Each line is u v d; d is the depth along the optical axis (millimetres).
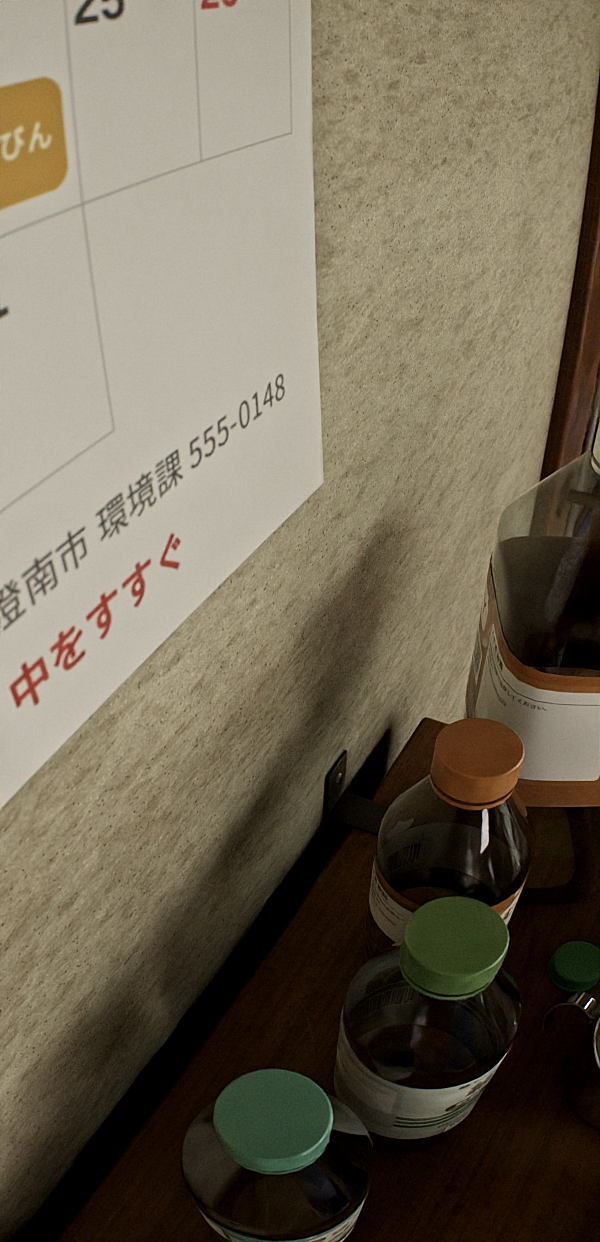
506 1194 432
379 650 617
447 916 333
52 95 186
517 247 588
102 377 245
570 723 453
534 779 485
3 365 210
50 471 239
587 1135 458
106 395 249
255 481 340
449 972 315
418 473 560
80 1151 452
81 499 255
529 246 613
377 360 441
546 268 676
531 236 610
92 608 275
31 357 218
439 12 356
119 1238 408
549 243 660
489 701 482
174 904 453
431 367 515
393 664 662
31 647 255
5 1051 342
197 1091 483
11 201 191
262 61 250
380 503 518
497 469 744
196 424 294
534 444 845
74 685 278
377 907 468
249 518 345
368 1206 429
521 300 640
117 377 251
